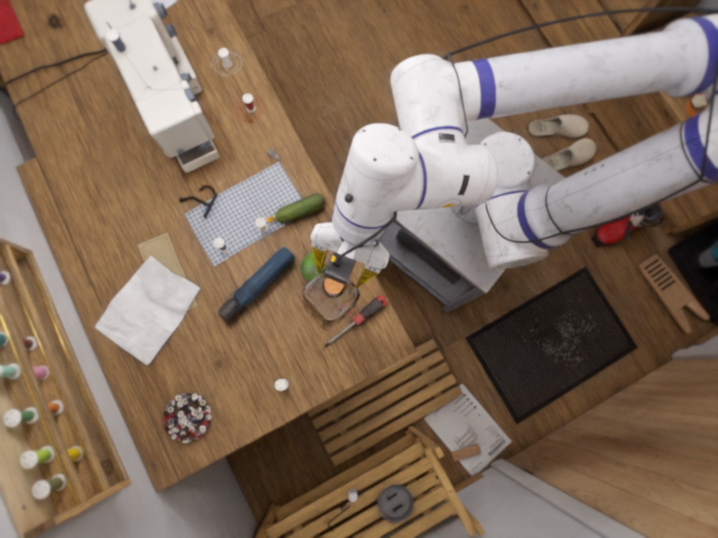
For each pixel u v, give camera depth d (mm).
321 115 2299
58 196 1409
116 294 1363
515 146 1338
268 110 1485
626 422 1758
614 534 1132
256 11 2390
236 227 1411
